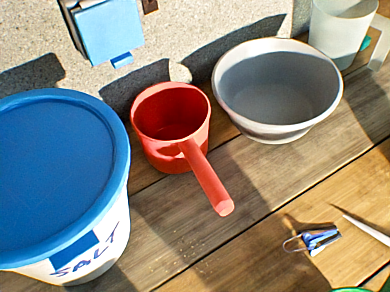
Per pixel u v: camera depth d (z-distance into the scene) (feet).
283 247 1.839
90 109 1.630
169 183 2.136
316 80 2.334
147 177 2.170
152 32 2.102
